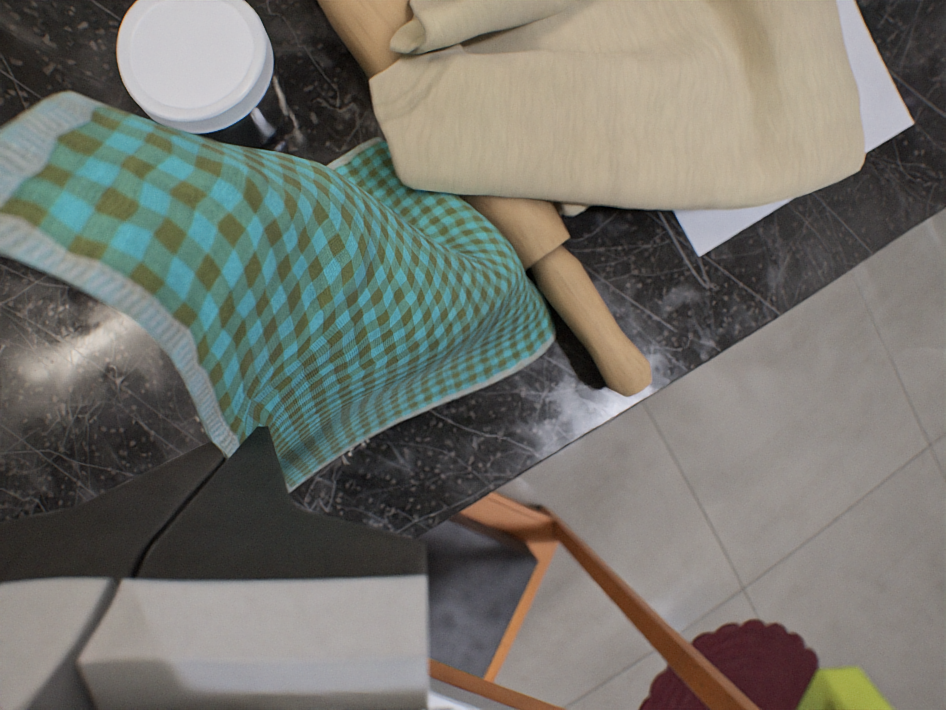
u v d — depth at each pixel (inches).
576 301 10.86
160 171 3.28
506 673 46.10
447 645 35.66
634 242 12.30
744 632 48.63
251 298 3.94
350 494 11.49
